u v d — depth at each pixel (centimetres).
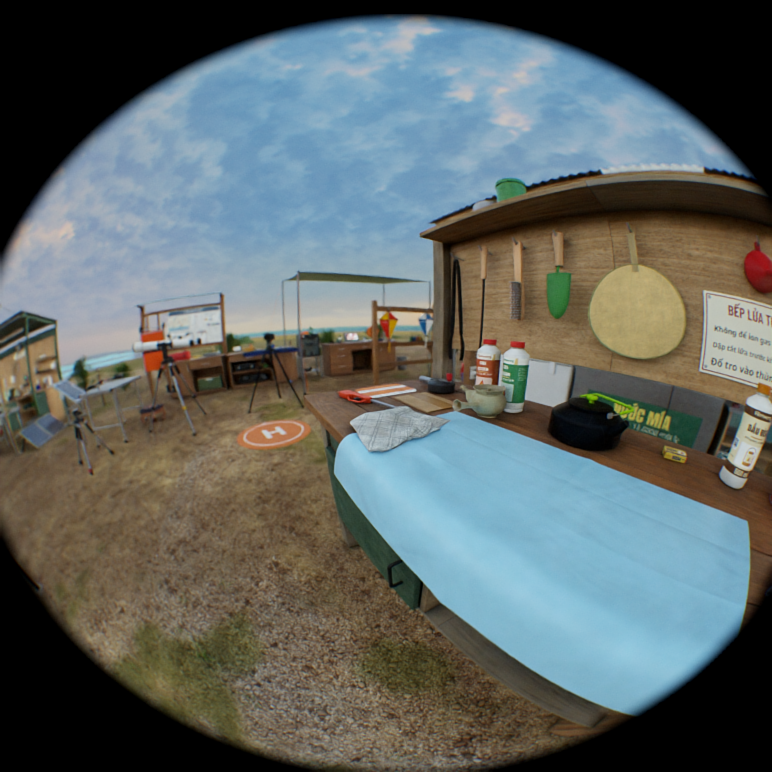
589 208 39.3
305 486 152.9
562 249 50.5
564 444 45.8
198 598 55.9
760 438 12.5
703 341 28.7
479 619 17.8
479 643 38.0
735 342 21.0
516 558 20.1
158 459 160.5
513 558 20.2
